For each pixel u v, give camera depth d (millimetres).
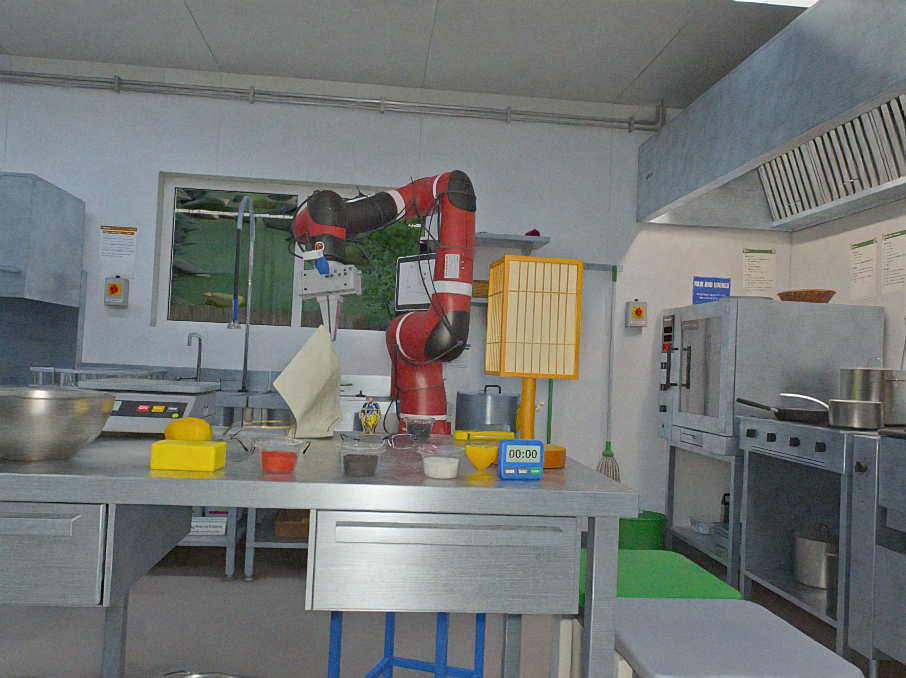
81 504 1088
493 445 1402
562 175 4482
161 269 4362
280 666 2600
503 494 1124
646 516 4377
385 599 1125
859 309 3660
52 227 3722
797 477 3562
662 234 4531
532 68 4047
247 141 4311
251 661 2630
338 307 1746
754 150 3074
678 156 3871
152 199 4252
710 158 3487
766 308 3615
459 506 1117
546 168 4474
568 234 4475
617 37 3622
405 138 4399
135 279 4230
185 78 4288
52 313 4093
